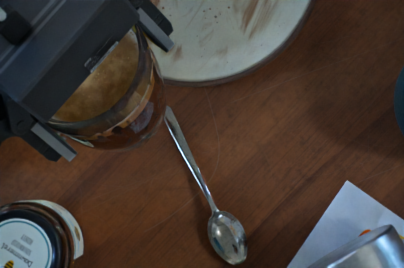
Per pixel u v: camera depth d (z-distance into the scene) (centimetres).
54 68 50.1
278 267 92.7
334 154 93.0
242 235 92.1
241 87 93.1
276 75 93.2
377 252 84.7
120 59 66.2
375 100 93.1
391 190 92.9
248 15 92.4
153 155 92.9
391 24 93.3
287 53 93.2
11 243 80.6
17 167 92.9
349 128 93.0
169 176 92.9
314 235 92.7
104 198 92.8
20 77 49.9
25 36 50.4
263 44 91.8
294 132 93.0
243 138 93.0
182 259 92.7
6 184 92.8
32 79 49.7
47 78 50.1
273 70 93.2
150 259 92.7
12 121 61.3
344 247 90.0
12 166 92.9
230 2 92.4
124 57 66.2
